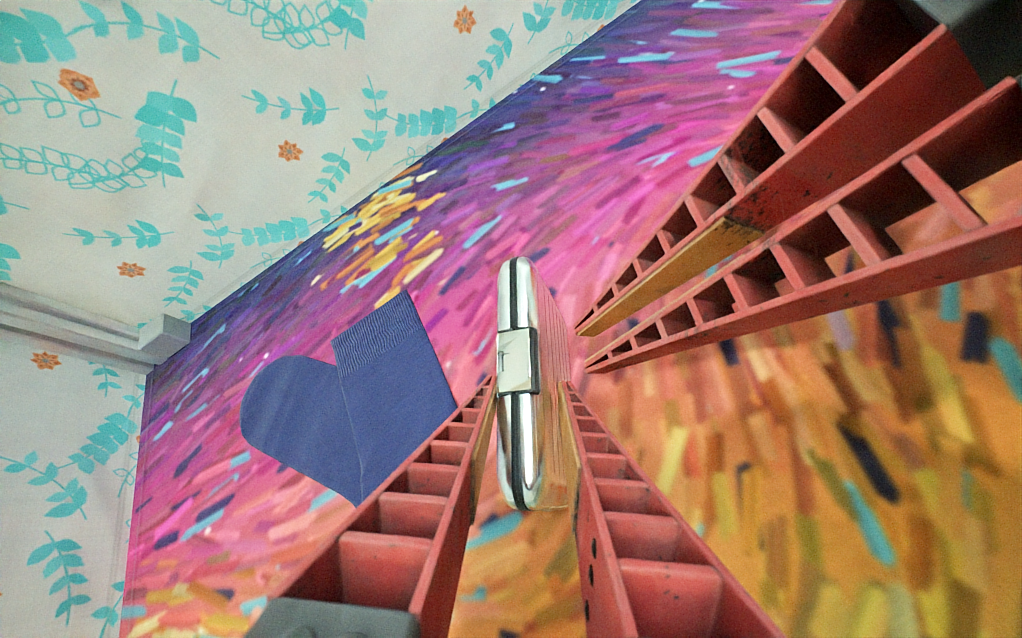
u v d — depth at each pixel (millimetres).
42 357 309
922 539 142
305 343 310
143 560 277
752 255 88
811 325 185
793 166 84
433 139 352
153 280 337
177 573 261
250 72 260
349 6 257
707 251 109
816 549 152
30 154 244
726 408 183
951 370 159
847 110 73
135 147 264
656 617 64
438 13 282
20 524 247
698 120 261
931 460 150
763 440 173
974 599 132
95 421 315
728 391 186
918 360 165
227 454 290
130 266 320
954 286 171
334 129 309
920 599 137
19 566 236
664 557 75
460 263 285
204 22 233
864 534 149
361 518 72
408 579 66
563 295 242
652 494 83
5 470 255
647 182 255
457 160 338
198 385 338
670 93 280
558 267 252
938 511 144
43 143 243
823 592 146
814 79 86
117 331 347
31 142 240
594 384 211
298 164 317
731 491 169
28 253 283
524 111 333
